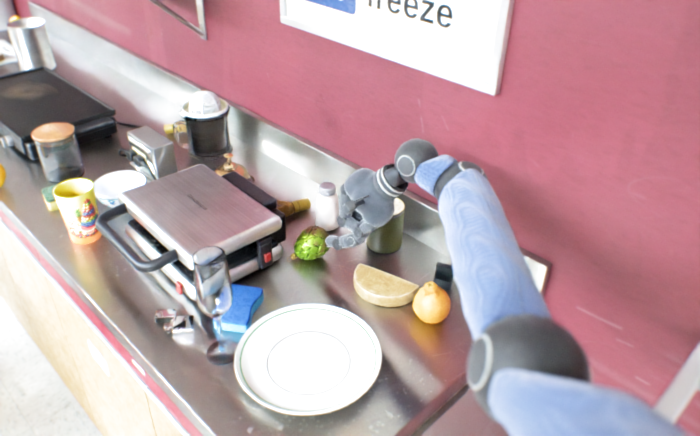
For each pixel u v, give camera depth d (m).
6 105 1.759
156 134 1.552
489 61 1.050
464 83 1.098
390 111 1.289
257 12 1.494
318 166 1.515
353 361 1.037
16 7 2.808
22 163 1.612
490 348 0.590
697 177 0.882
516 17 0.994
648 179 0.937
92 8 2.196
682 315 0.983
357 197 1.091
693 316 0.969
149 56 2.012
